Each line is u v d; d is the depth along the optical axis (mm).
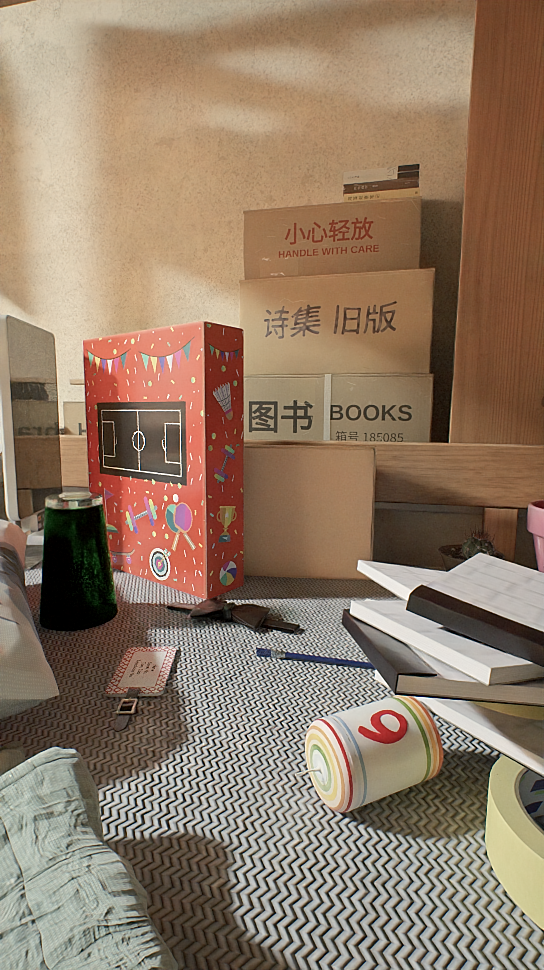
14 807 245
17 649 360
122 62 1214
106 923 172
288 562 741
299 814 306
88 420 790
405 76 1072
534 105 765
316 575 740
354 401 913
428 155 1081
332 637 550
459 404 872
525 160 781
